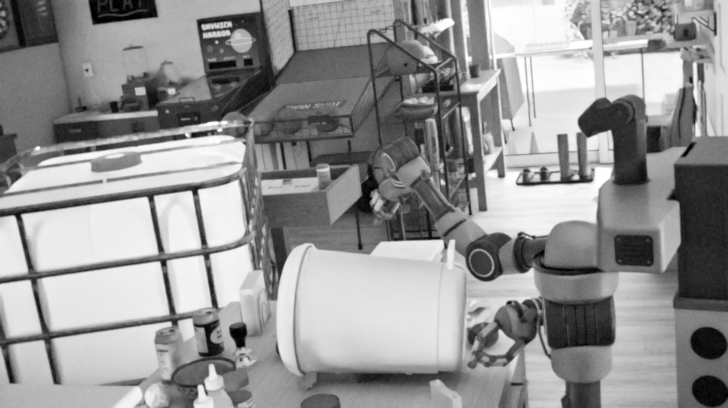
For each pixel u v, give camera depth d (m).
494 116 7.375
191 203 3.069
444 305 1.911
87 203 2.980
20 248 3.030
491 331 1.845
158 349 2.155
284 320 1.932
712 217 1.585
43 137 8.239
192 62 8.195
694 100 5.299
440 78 6.753
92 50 8.429
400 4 6.361
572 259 1.541
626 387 3.821
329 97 6.798
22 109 7.976
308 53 7.767
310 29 7.819
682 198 1.600
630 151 1.706
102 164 3.485
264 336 2.392
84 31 8.398
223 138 3.980
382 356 1.948
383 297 1.927
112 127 8.078
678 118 5.299
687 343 1.653
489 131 7.497
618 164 1.727
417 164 2.305
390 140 7.901
